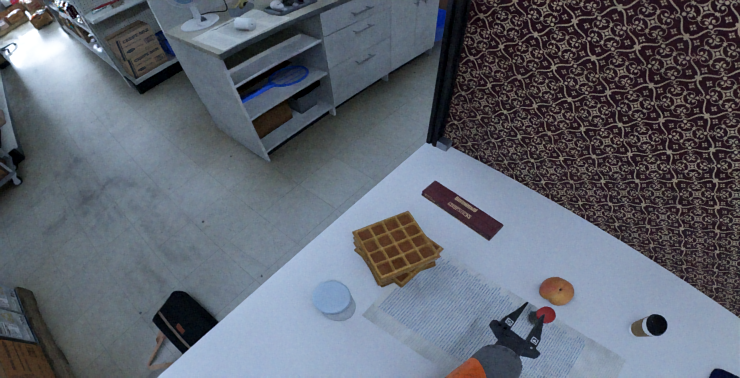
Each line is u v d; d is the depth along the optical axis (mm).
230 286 1588
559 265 872
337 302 694
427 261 803
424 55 2723
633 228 837
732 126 462
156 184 1971
